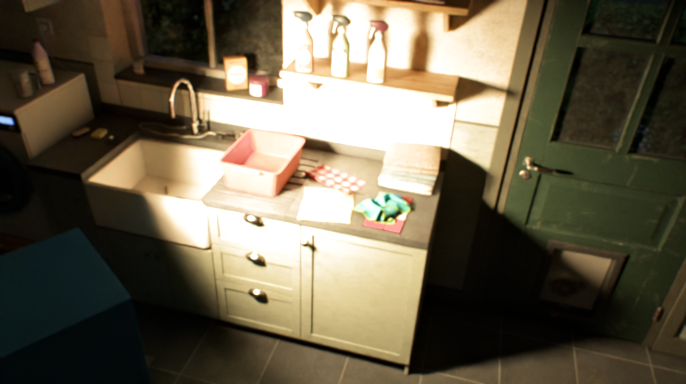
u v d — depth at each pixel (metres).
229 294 2.914
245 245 2.681
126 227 2.799
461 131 2.742
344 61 2.464
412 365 2.962
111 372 1.983
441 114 2.715
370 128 2.857
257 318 2.959
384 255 2.498
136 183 3.127
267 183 2.551
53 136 2.947
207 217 2.654
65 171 2.708
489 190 2.860
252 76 2.942
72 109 3.049
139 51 3.171
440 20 2.482
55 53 3.131
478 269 3.150
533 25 2.378
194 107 2.986
